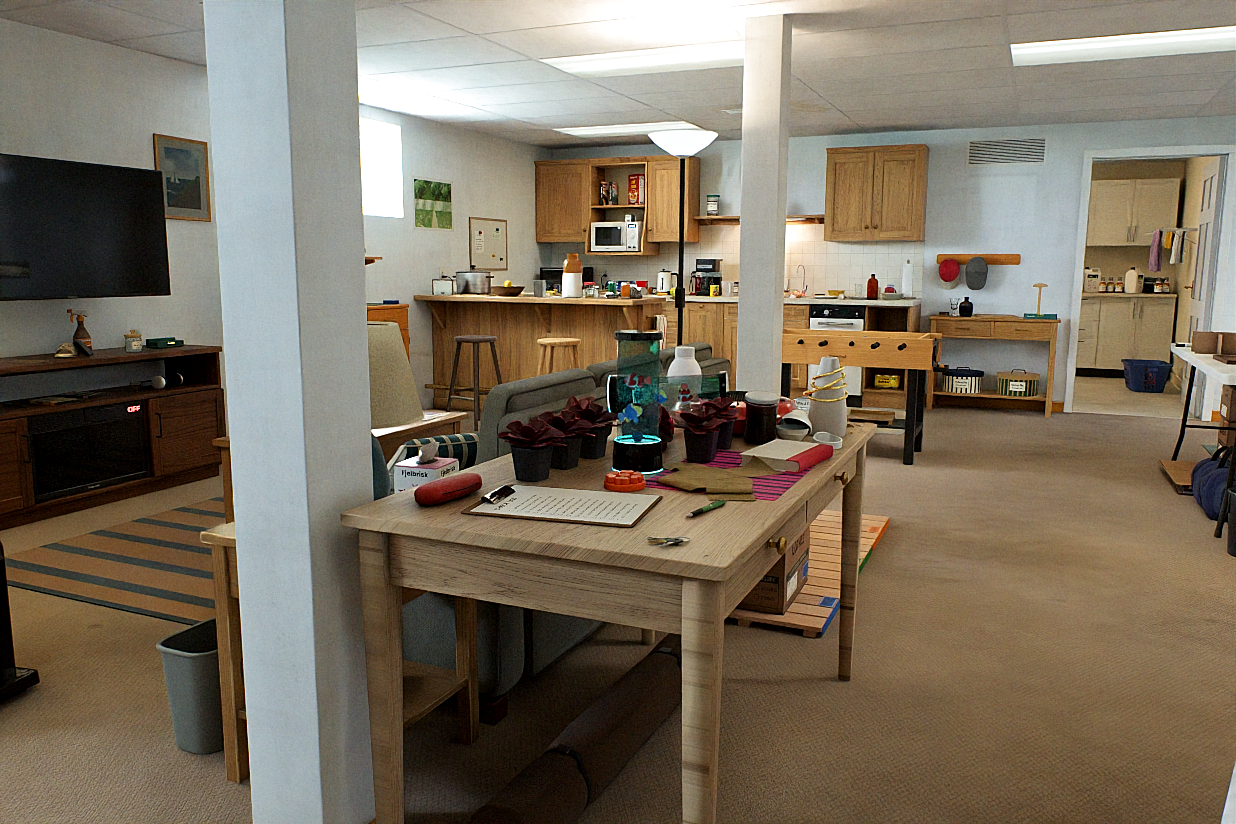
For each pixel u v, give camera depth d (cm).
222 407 520.7
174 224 535.9
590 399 235.2
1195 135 713.2
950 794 213.6
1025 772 223.1
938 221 796.0
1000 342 789.5
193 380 526.9
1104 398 858.5
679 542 148.4
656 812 206.0
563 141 874.2
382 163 726.3
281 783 177.9
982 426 705.0
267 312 163.0
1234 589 350.8
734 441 236.5
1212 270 731.5
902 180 771.9
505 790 188.7
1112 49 492.6
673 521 162.5
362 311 175.1
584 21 441.7
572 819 194.2
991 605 332.8
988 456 593.8
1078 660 286.7
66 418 440.7
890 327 822.3
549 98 647.8
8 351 454.3
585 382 288.8
